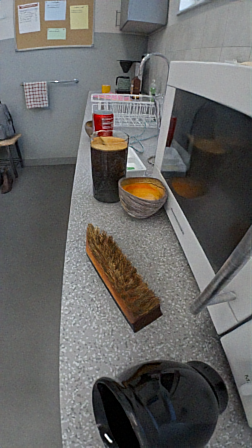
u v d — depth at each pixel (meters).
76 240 0.314
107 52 1.612
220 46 0.636
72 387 0.159
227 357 0.172
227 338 0.176
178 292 0.253
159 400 0.096
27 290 1.106
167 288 0.258
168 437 0.076
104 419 0.124
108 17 1.376
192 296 0.249
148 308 0.211
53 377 0.759
